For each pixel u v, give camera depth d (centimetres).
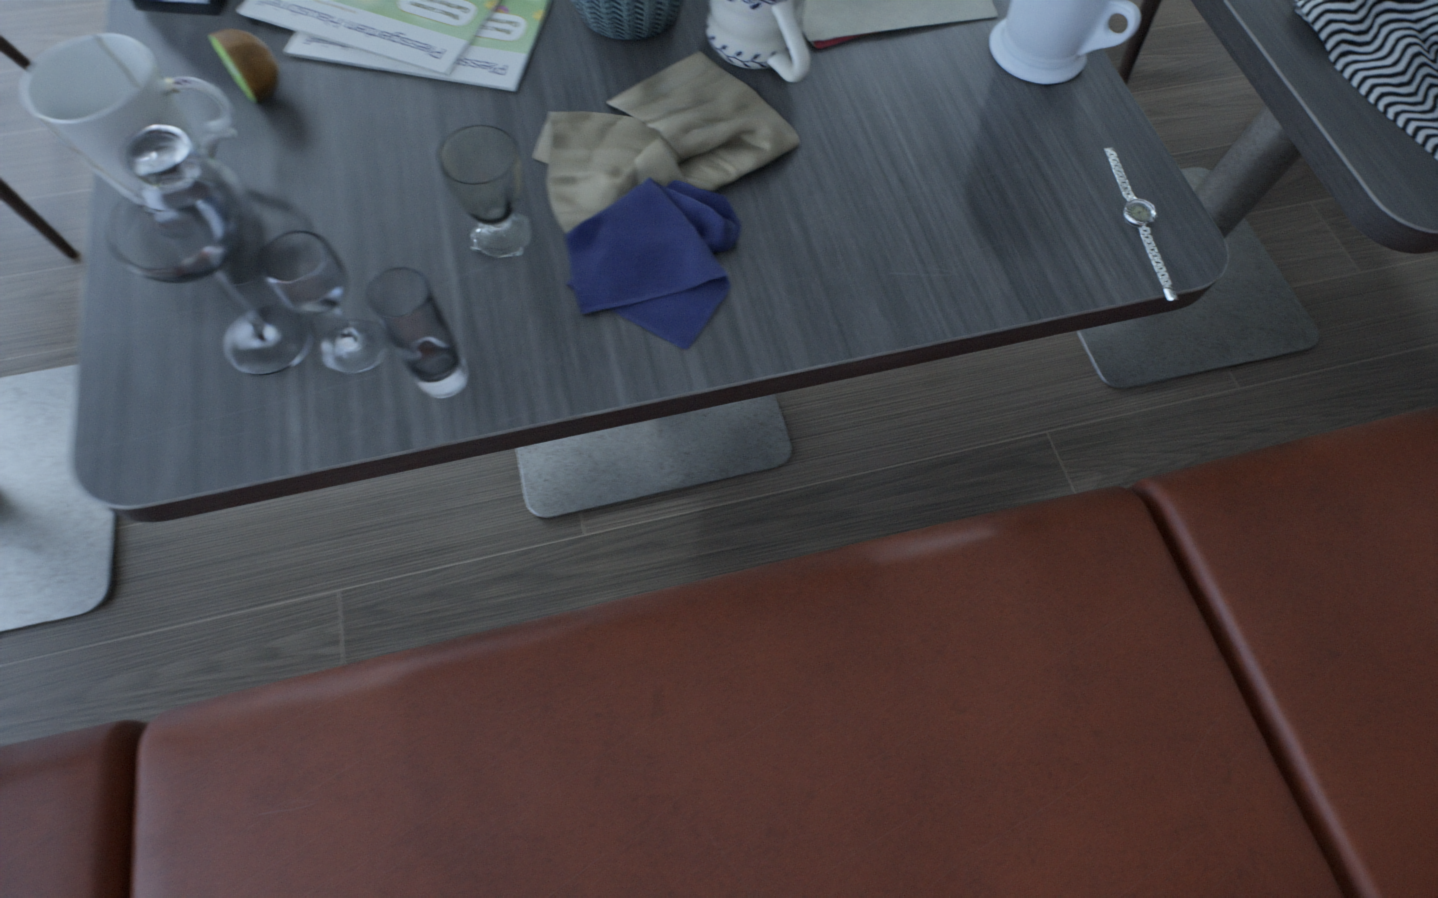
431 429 57.7
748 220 66.9
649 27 73.6
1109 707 80.7
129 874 73.7
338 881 71.4
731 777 76.4
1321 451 94.8
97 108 62.7
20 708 118.1
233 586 127.0
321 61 72.6
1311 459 94.0
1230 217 140.1
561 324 61.9
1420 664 83.9
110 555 127.2
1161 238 68.0
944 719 79.5
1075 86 75.3
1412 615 86.1
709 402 61.8
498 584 128.9
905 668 81.4
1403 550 89.2
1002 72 75.7
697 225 65.1
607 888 72.1
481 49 73.5
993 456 142.3
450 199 66.5
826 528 135.3
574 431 60.4
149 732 76.8
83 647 122.1
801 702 79.6
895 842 74.7
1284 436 146.5
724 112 71.1
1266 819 77.2
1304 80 76.9
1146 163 71.5
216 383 58.5
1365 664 83.7
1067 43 71.9
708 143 67.3
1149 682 82.0
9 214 155.4
